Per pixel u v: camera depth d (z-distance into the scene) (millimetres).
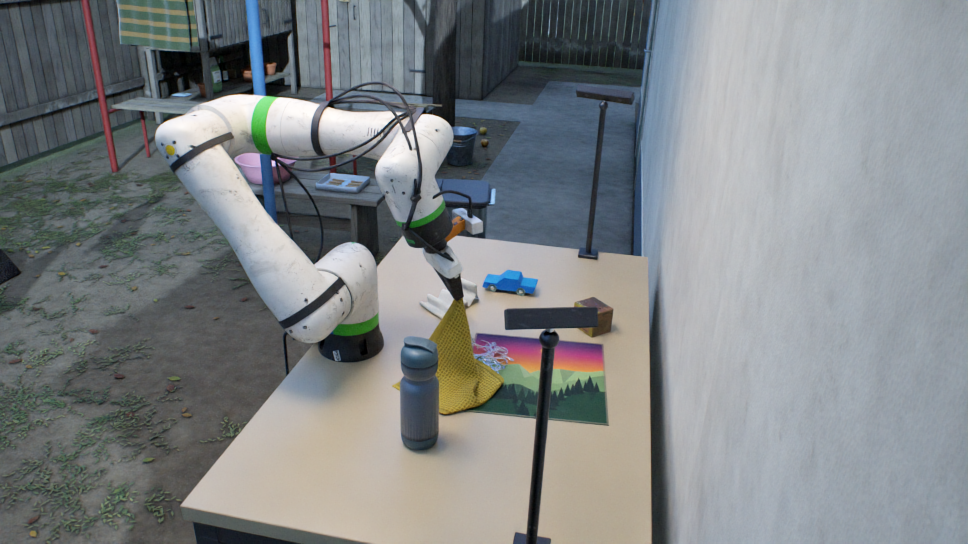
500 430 1425
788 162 728
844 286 516
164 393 2838
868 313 463
